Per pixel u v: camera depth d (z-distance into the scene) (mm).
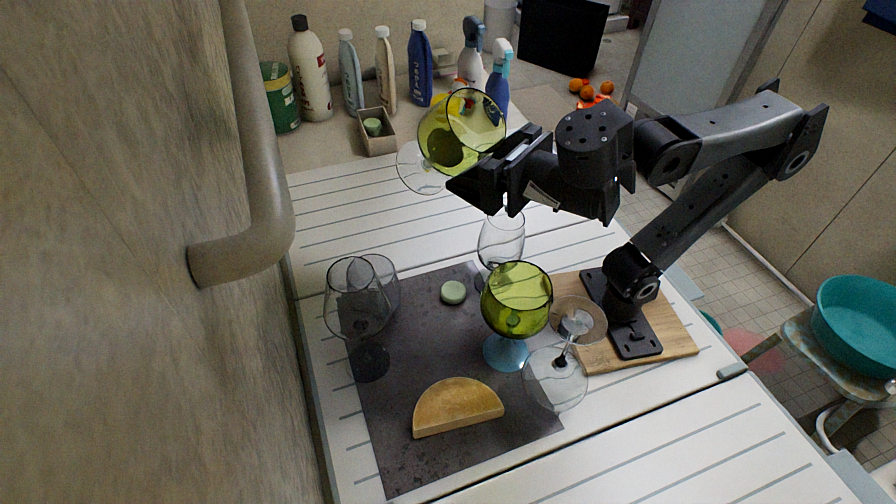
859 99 1317
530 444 696
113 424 158
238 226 535
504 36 2681
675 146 513
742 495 658
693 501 651
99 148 207
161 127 318
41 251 143
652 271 726
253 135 383
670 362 794
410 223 999
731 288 1628
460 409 696
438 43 1434
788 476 677
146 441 178
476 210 1032
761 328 1521
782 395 1367
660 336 813
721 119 570
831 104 1387
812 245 1543
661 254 704
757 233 1722
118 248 199
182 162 351
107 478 147
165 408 204
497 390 750
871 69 1274
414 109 1323
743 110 586
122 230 208
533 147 565
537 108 2350
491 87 1217
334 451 681
